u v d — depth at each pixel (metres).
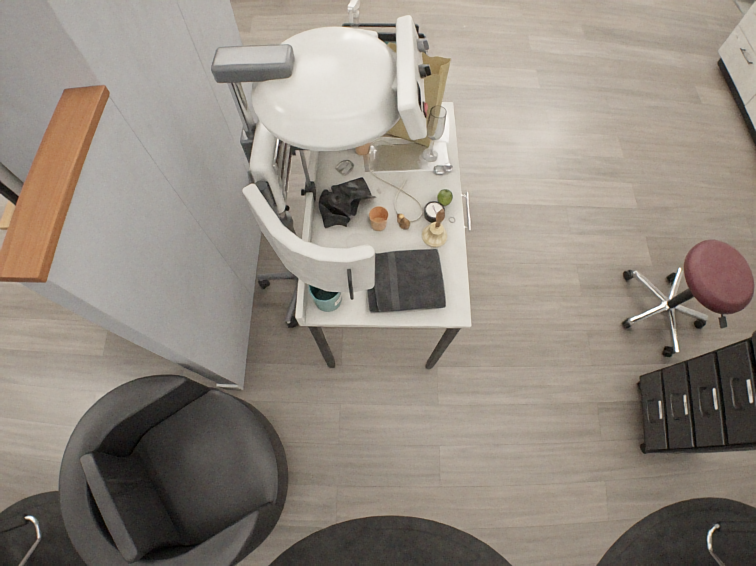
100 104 0.857
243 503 1.424
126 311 1.015
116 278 0.970
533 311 2.132
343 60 0.935
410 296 1.277
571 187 2.407
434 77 1.246
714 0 3.174
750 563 1.638
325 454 1.889
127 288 1.019
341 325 1.292
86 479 1.192
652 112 2.636
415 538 1.747
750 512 1.727
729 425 1.298
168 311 1.244
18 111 0.923
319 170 1.491
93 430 1.295
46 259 0.719
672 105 2.666
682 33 2.968
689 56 2.866
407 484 1.840
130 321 1.033
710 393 1.417
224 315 1.739
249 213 2.072
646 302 2.144
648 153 2.507
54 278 0.755
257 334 2.096
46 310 2.142
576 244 2.271
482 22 2.940
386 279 1.297
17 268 0.703
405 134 1.510
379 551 1.728
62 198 0.759
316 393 1.991
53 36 0.739
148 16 1.034
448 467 1.865
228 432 1.513
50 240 0.729
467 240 2.281
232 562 1.170
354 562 1.712
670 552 1.684
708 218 2.336
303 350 2.067
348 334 2.095
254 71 0.904
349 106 0.895
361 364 2.041
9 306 2.150
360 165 1.497
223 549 1.175
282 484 1.538
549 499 1.804
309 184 1.369
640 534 1.723
